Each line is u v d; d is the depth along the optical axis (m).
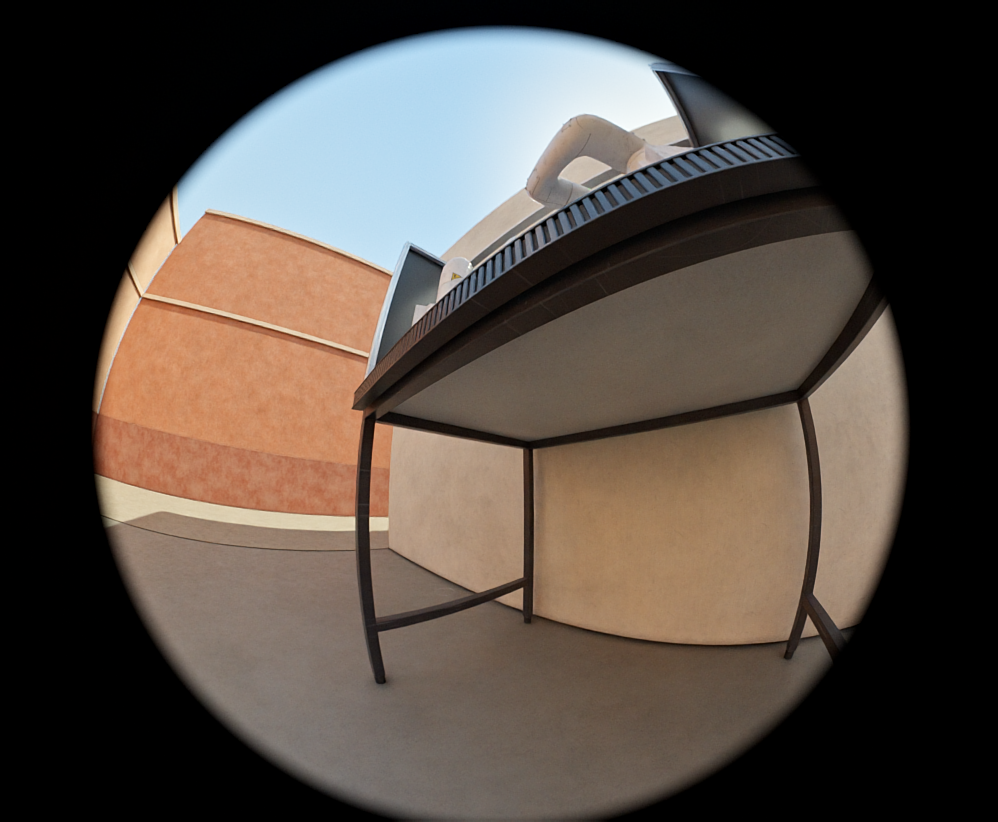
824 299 0.108
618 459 0.836
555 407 0.609
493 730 0.292
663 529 0.674
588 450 0.926
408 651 0.605
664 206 0.103
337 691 0.322
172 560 0.422
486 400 0.563
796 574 0.307
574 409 0.622
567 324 0.288
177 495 1.447
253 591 0.641
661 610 0.594
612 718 0.285
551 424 0.771
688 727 0.168
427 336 0.284
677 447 0.694
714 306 0.208
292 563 1.145
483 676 0.513
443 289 0.472
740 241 0.096
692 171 0.073
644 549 0.701
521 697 0.416
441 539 1.470
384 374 0.379
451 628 0.806
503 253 0.206
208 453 1.976
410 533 1.757
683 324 0.255
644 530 0.718
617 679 0.433
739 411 0.498
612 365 0.386
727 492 0.551
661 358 0.348
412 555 1.699
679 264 0.140
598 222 0.131
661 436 0.739
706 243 0.112
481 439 0.855
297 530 2.001
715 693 0.229
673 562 0.620
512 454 1.190
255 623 0.443
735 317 0.214
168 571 0.332
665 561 0.640
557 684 0.460
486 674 0.523
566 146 0.207
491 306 0.235
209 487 1.913
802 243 0.072
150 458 1.126
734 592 0.444
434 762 0.177
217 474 2.052
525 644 0.698
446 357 0.315
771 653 0.236
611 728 0.253
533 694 0.426
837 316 0.112
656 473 0.731
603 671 0.486
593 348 0.340
